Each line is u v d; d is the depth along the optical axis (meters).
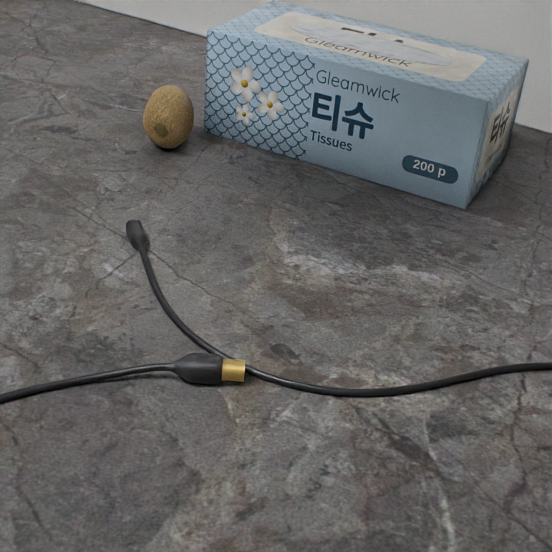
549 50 0.789
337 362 0.510
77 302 0.538
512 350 0.534
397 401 0.486
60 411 0.457
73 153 0.705
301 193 0.681
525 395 0.500
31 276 0.557
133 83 0.839
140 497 0.413
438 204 0.685
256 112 0.725
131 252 0.590
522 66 0.704
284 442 0.452
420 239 0.637
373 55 0.692
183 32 0.976
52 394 0.467
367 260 0.607
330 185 0.697
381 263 0.605
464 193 0.674
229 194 0.670
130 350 0.504
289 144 0.725
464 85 0.653
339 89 0.681
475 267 0.611
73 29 0.953
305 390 0.485
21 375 0.478
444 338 0.539
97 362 0.492
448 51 0.716
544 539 0.413
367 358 0.516
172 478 0.425
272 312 0.546
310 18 0.759
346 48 0.701
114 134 0.741
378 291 0.576
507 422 0.479
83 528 0.395
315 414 0.472
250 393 0.481
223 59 0.717
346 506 0.419
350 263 0.602
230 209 0.651
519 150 0.784
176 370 0.479
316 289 0.572
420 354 0.523
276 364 0.504
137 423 0.454
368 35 0.732
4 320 0.517
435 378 0.506
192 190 0.670
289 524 0.407
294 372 0.499
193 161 0.712
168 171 0.693
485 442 0.464
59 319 0.522
